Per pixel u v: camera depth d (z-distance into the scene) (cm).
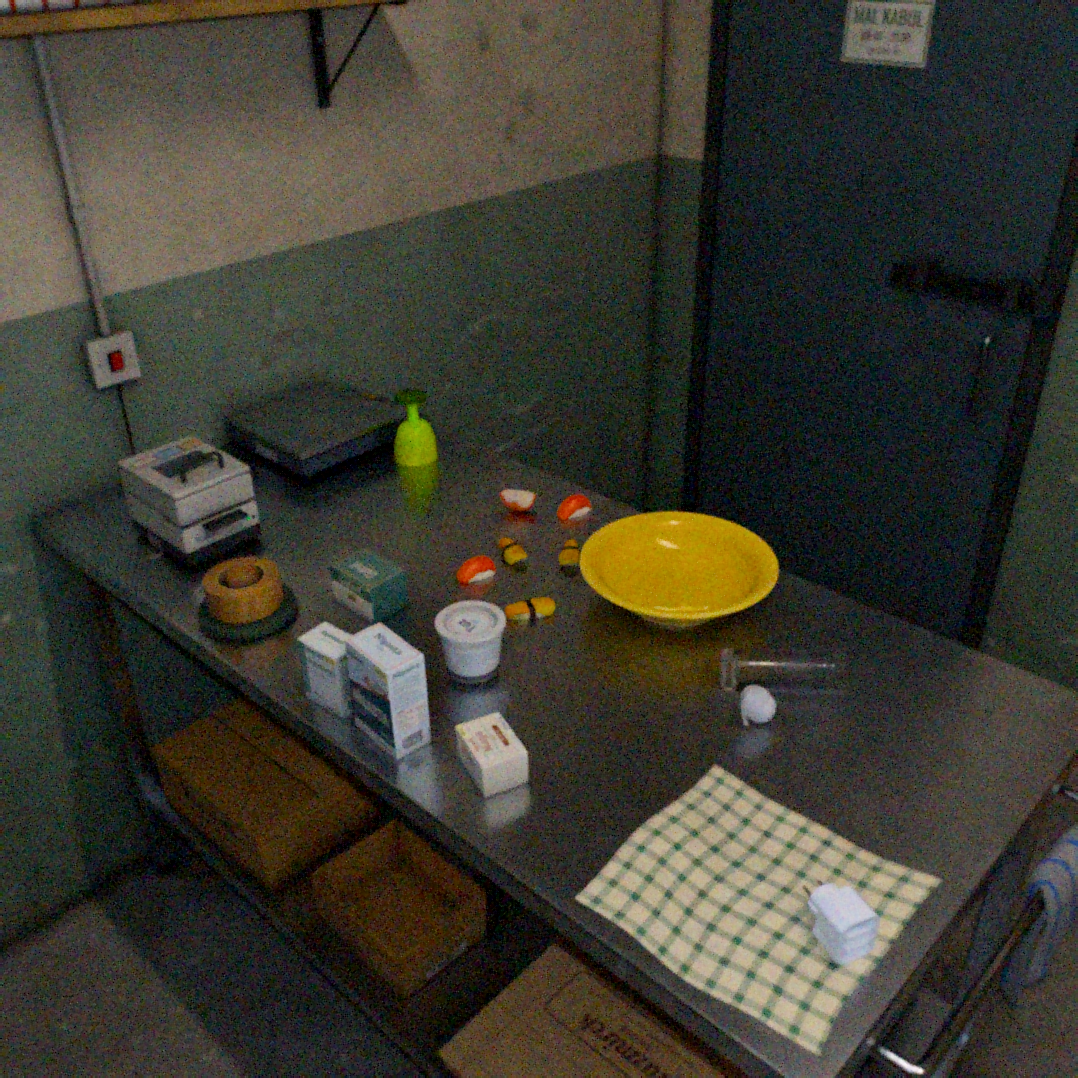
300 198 210.5
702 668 150.8
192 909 227.8
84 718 215.2
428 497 195.7
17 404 183.6
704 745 137.0
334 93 208.0
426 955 179.8
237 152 197.4
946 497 265.9
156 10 148.5
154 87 182.1
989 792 129.0
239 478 176.4
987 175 229.7
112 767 224.4
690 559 171.5
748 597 153.5
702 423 311.1
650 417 325.7
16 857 214.8
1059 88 213.8
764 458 300.4
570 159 262.5
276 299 214.5
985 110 225.0
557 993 176.3
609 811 127.3
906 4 227.7
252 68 193.9
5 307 176.6
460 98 231.1
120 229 186.3
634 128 275.9
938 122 232.5
